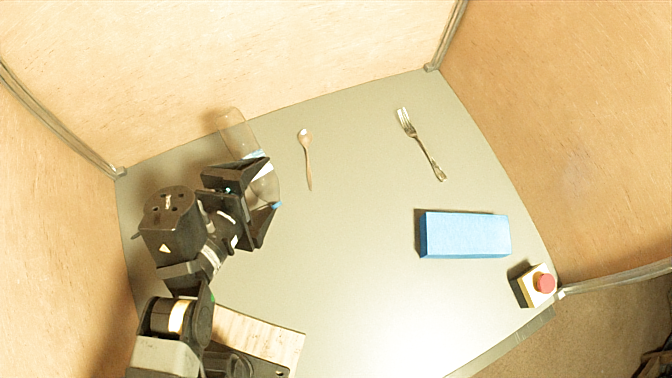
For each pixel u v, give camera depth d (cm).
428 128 69.3
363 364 50.3
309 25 50.7
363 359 50.7
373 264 57.4
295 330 52.2
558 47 40.4
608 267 42.7
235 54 49.8
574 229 50.0
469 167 66.0
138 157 61.4
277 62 56.0
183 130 61.2
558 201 52.6
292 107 69.8
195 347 27.4
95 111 44.5
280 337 50.6
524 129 55.9
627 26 26.2
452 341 52.1
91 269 42.0
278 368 47.6
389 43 63.1
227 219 39.0
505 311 54.3
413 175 64.6
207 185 41.2
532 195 59.7
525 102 52.9
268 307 53.5
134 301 51.9
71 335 30.1
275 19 46.6
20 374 16.2
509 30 49.0
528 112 53.1
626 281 37.0
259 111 67.1
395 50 66.1
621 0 24.9
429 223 56.3
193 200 30.2
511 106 57.1
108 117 47.4
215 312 51.5
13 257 24.1
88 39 32.7
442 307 54.6
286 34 50.5
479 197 63.4
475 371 50.1
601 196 41.7
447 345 51.8
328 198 61.9
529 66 48.3
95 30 32.2
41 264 29.6
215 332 50.2
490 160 67.0
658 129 27.3
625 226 37.6
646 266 33.1
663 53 21.8
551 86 45.3
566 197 50.2
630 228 36.5
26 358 19.0
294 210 60.7
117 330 42.1
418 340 52.2
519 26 46.3
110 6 30.6
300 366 49.8
